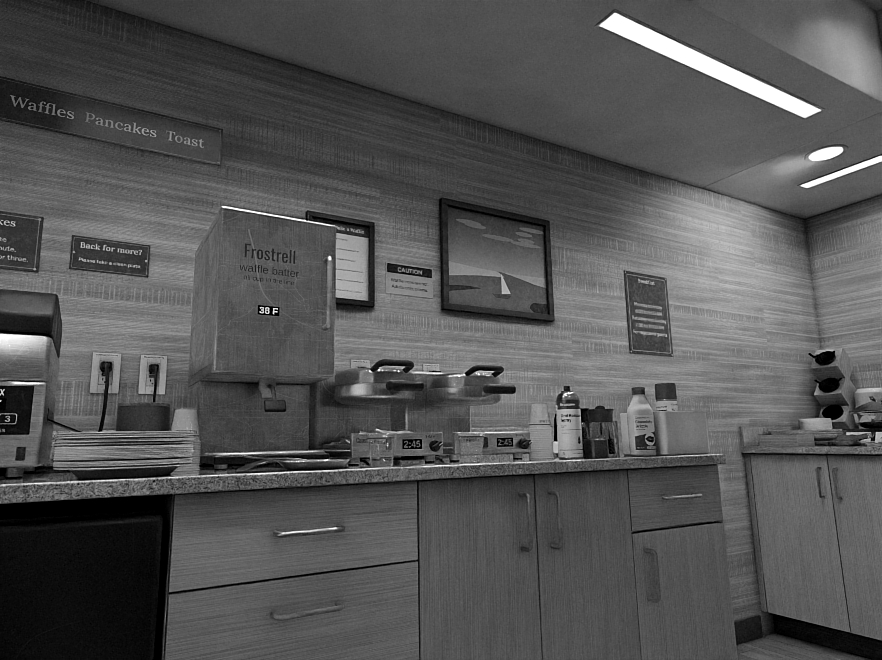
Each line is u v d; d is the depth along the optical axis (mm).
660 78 2260
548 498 1503
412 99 2366
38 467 1533
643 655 1577
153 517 1047
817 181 3200
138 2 1830
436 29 1968
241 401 1510
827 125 2631
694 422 1829
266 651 1115
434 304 2277
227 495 1124
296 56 2092
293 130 2098
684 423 1804
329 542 1207
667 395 1908
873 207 3432
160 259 1808
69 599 967
